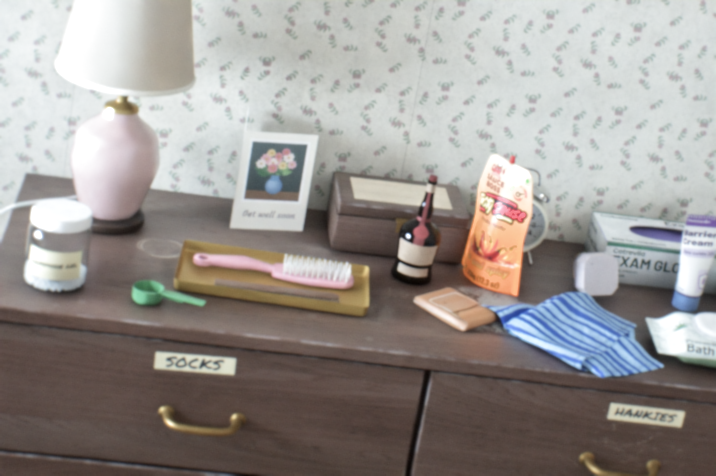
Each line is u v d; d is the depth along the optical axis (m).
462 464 2.356
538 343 2.358
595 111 2.698
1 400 2.259
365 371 2.294
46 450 2.290
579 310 2.451
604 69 2.676
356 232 2.548
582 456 2.365
